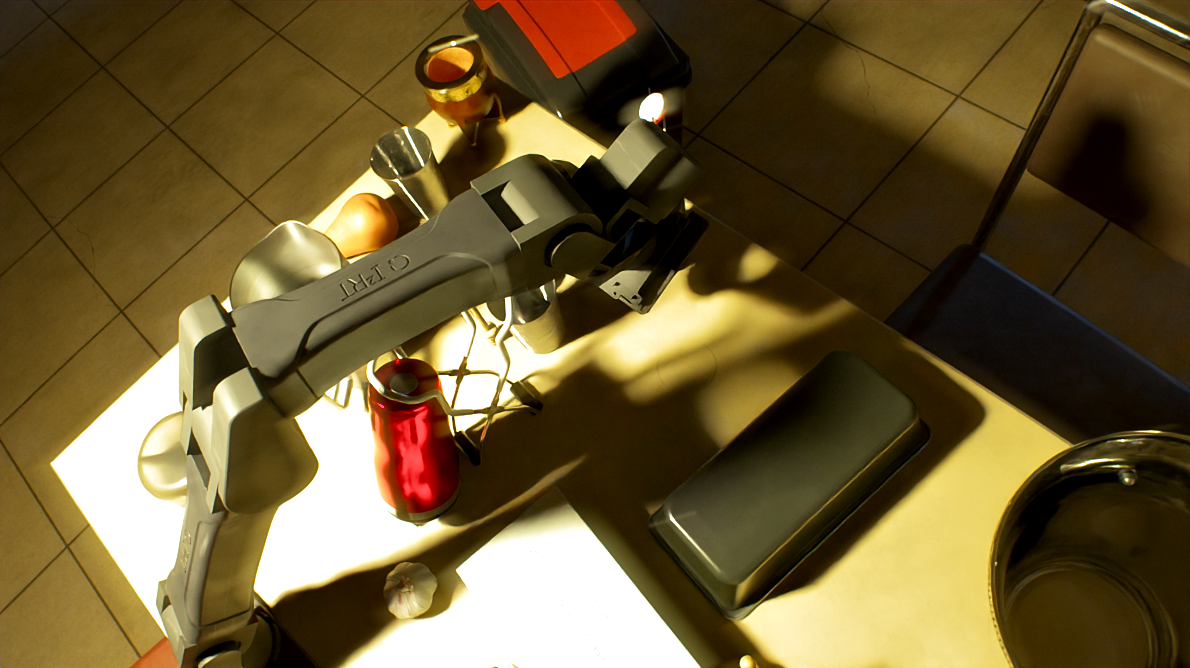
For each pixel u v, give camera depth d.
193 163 2.217
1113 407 1.045
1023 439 0.779
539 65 1.453
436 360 0.940
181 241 2.104
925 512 0.768
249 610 0.703
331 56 2.294
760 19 2.052
